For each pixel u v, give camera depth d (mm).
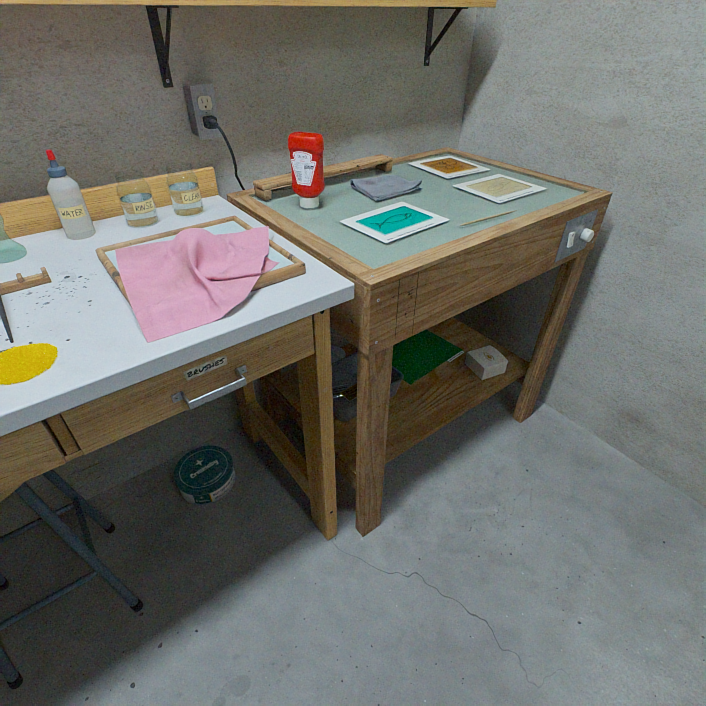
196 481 1425
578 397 1678
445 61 1462
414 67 1401
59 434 653
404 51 1352
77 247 927
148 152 1067
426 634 1146
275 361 822
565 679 1071
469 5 1213
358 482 1218
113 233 984
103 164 1023
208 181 1153
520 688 1056
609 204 1336
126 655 1106
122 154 1036
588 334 1548
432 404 1474
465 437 1672
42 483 1327
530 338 1754
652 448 1516
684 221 1199
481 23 1443
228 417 1659
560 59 1295
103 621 1167
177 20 975
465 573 1270
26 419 569
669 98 1127
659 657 1108
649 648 1123
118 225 1020
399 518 1406
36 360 614
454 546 1334
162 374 689
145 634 1143
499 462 1581
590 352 1568
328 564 1289
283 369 1711
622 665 1094
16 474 624
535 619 1176
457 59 1488
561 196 1214
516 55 1392
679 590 1236
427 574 1267
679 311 1291
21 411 560
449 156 1505
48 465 647
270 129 1219
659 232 1257
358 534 1363
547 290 1614
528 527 1384
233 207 1115
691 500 1462
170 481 1511
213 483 1420
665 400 1419
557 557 1308
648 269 1316
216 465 1475
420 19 1332
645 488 1498
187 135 1100
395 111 1440
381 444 1137
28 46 854
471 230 1026
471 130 1619
